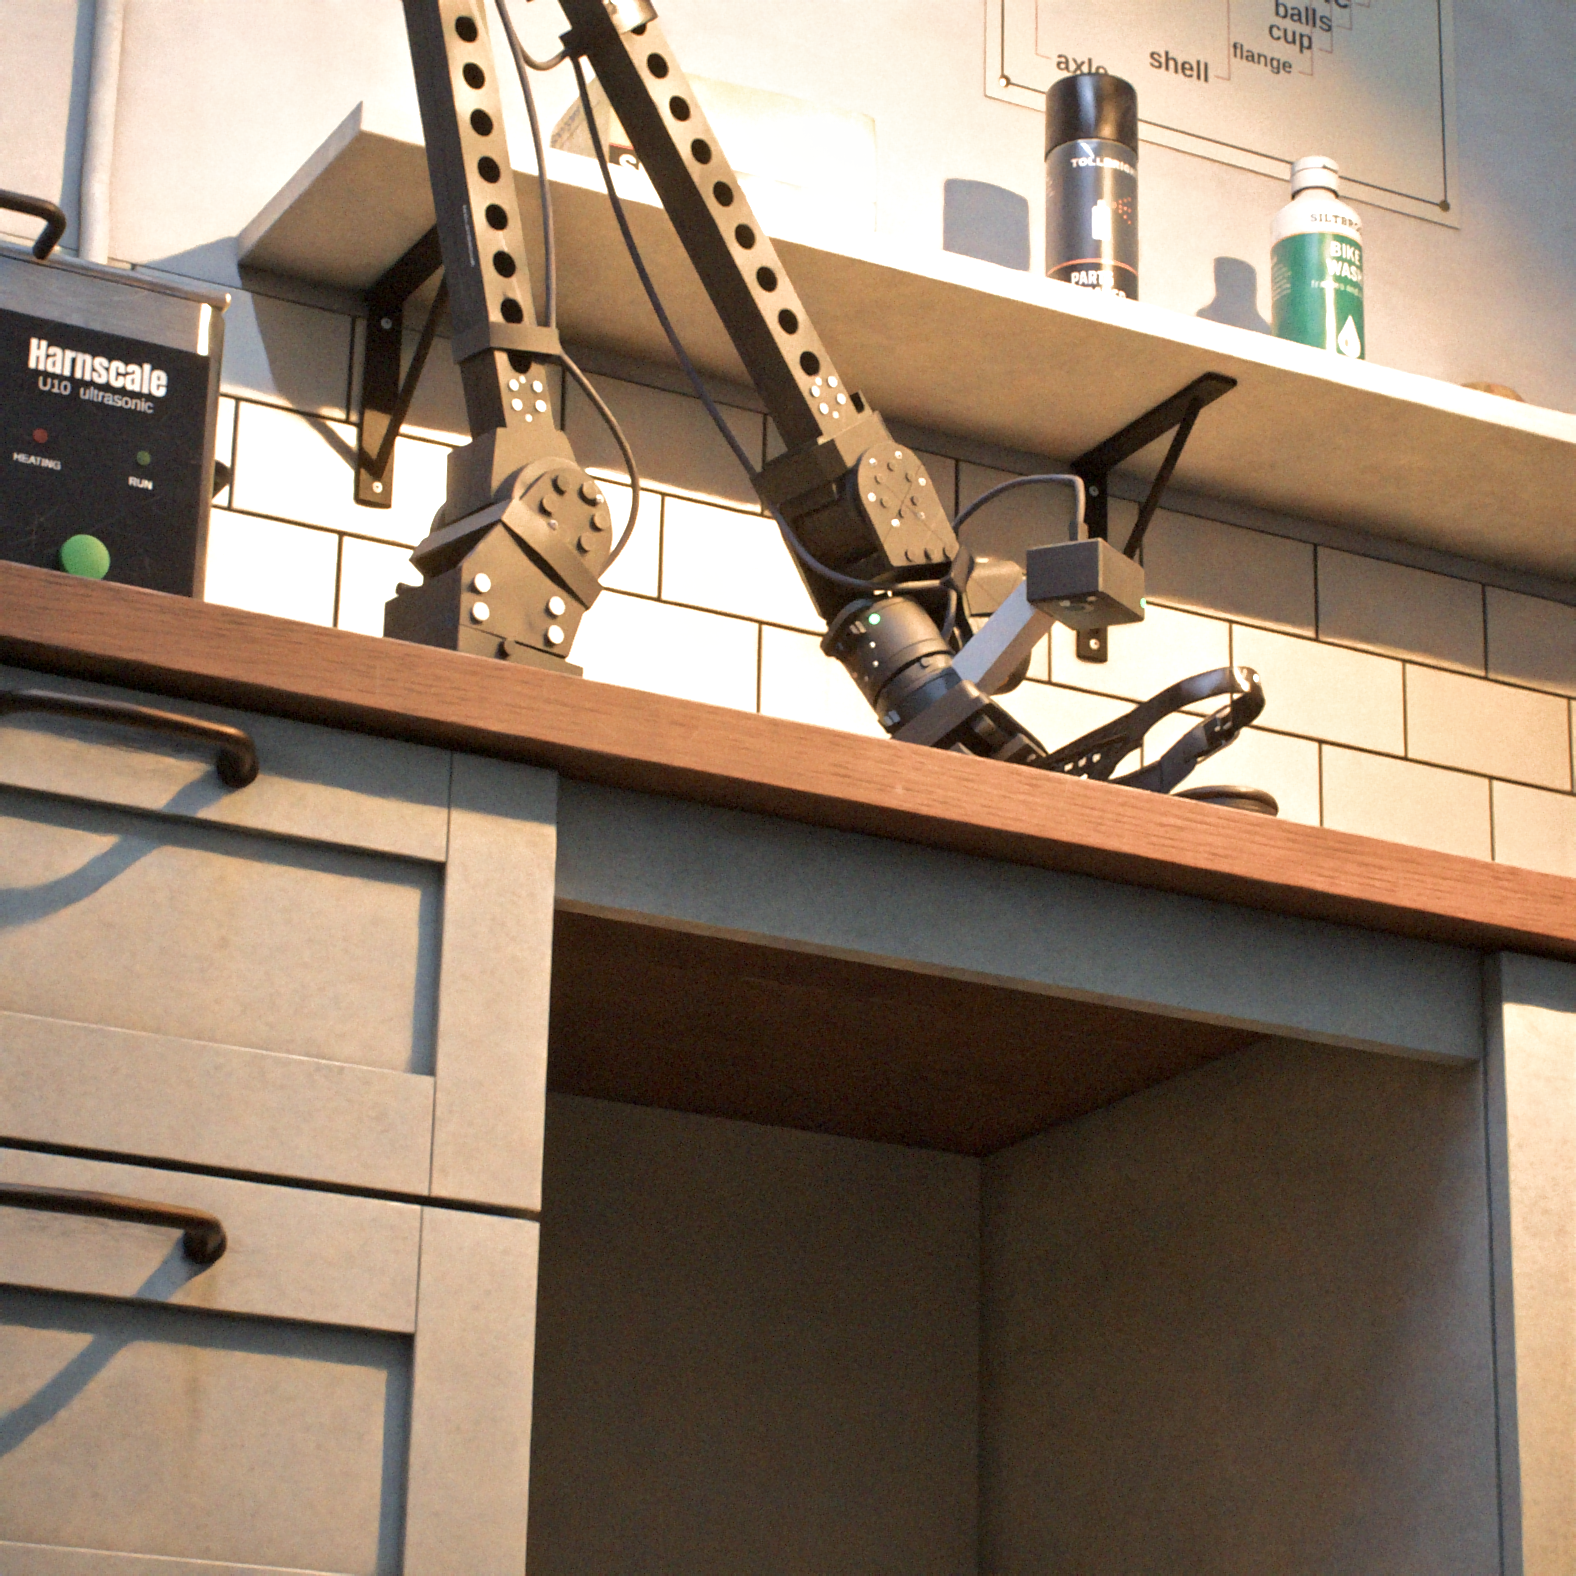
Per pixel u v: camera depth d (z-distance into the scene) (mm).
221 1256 1901
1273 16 3218
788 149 2741
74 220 2679
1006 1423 2685
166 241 2706
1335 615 3068
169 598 1963
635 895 2082
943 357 2839
